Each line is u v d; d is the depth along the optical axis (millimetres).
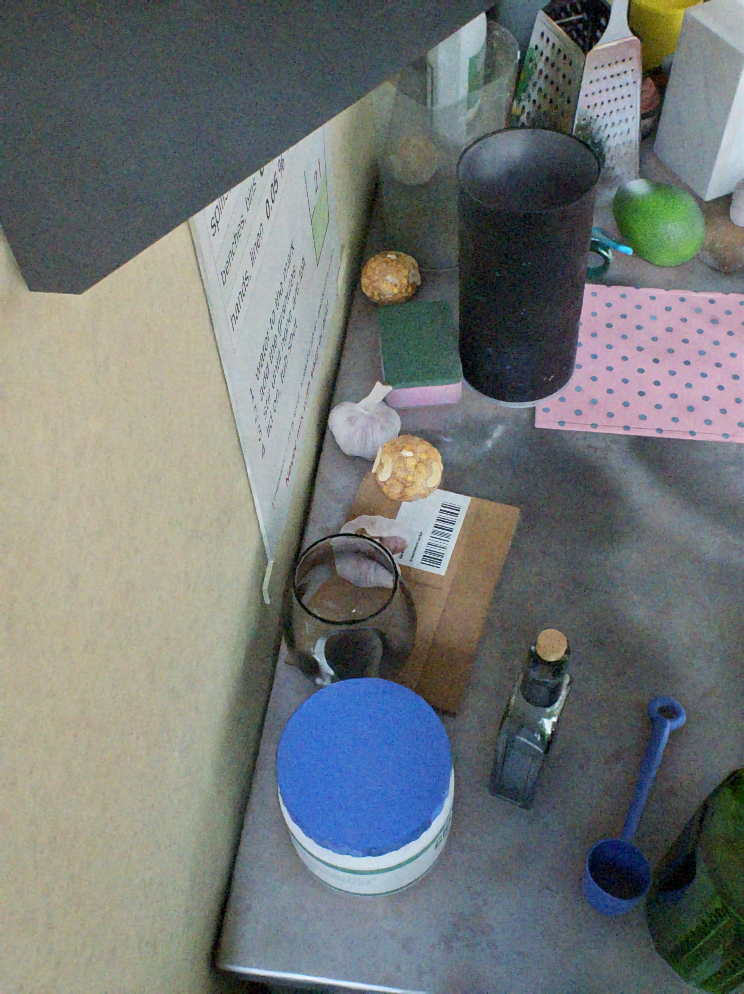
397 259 872
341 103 218
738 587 711
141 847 435
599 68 862
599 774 634
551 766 638
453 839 613
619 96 890
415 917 586
